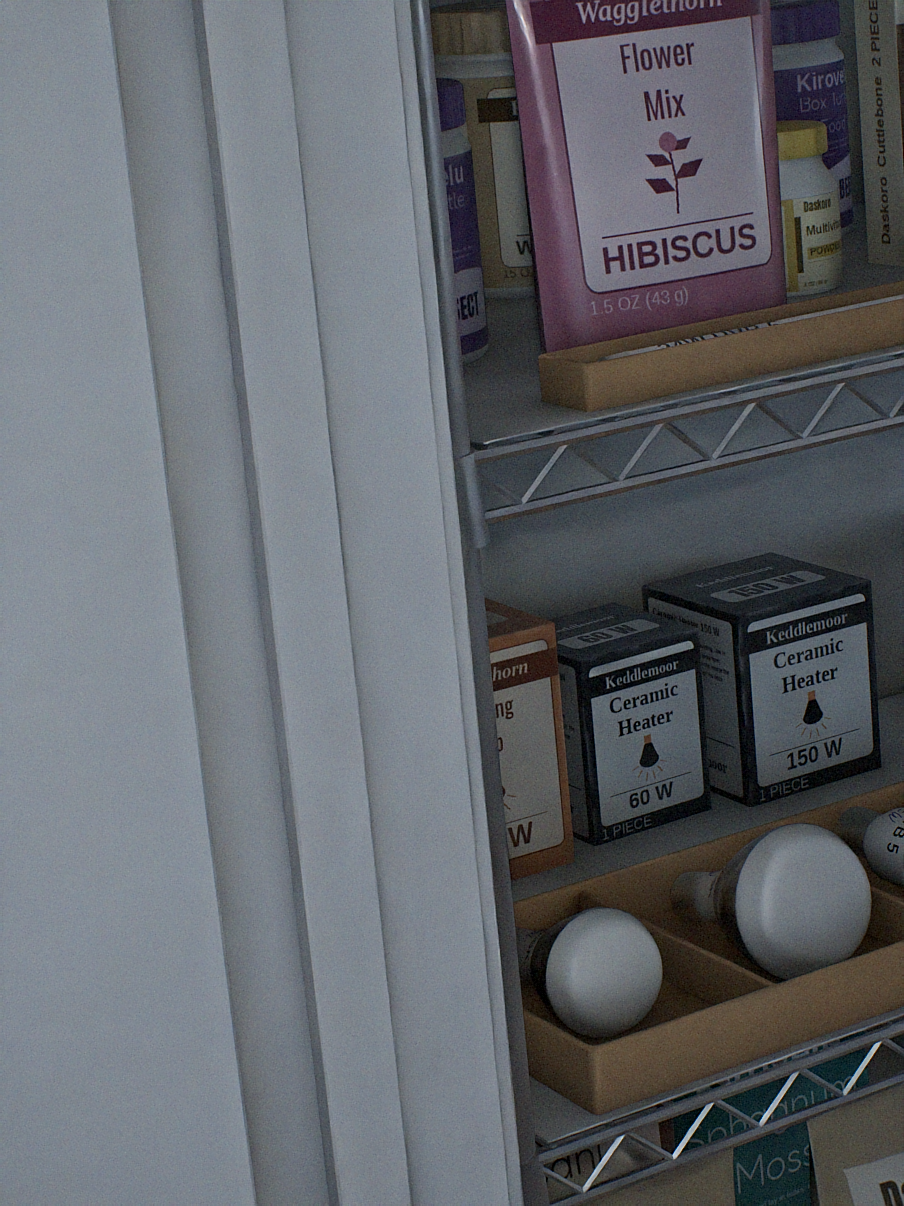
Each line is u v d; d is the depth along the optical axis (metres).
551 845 1.599
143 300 0.985
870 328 1.299
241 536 1.068
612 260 1.303
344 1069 1.121
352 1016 1.119
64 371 0.975
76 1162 1.033
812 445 1.275
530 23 1.276
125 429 0.990
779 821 1.549
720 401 1.245
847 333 1.293
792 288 1.454
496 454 1.191
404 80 1.073
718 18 1.313
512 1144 1.190
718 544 1.796
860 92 1.511
